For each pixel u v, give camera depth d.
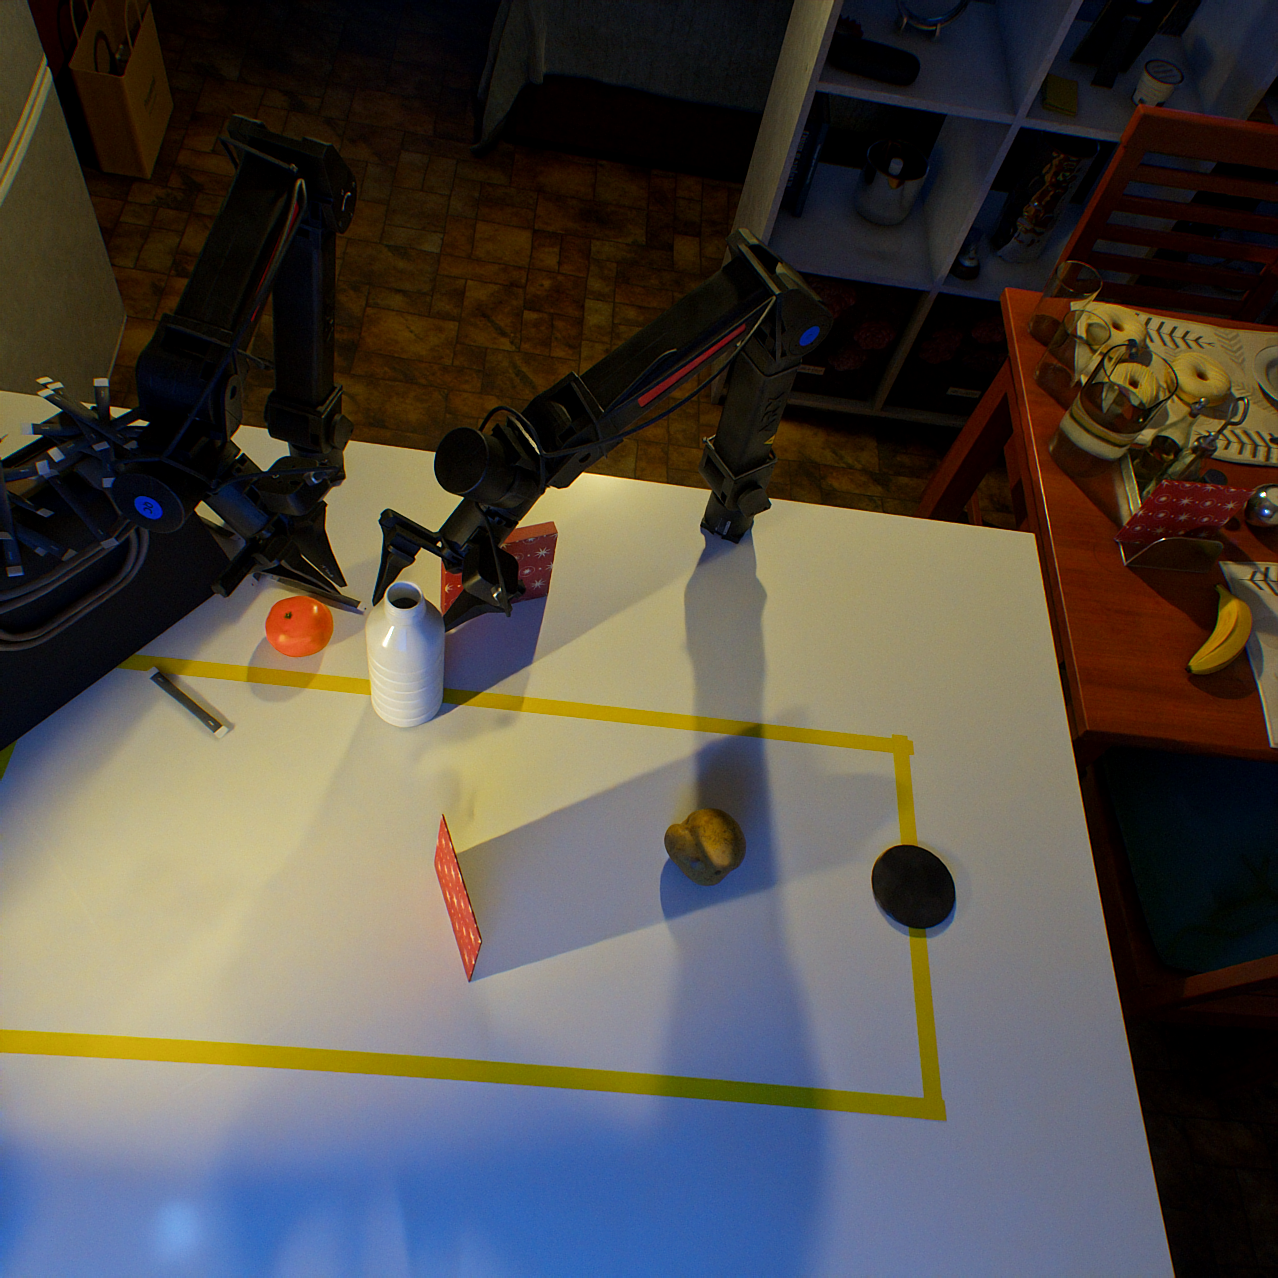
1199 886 1.635
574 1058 1.085
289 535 1.069
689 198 2.984
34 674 1.122
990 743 1.344
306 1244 0.975
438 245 2.738
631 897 1.174
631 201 2.939
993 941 1.217
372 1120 1.030
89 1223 0.959
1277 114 2.136
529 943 1.133
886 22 2.090
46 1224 0.954
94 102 2.519
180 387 0.950
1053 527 1.591
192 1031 1.043
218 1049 1.039
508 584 1.064
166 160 2.725
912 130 2.867
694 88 2.790
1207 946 1.590
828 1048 1.130
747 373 1.188
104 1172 0.978
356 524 1.352
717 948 1.162
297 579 1.101
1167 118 1.805
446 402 2.493
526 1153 1.037
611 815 1.217
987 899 1.241
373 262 2.672
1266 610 1.573
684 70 2.754
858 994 1.162
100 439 1.042
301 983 1.079
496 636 1.306
